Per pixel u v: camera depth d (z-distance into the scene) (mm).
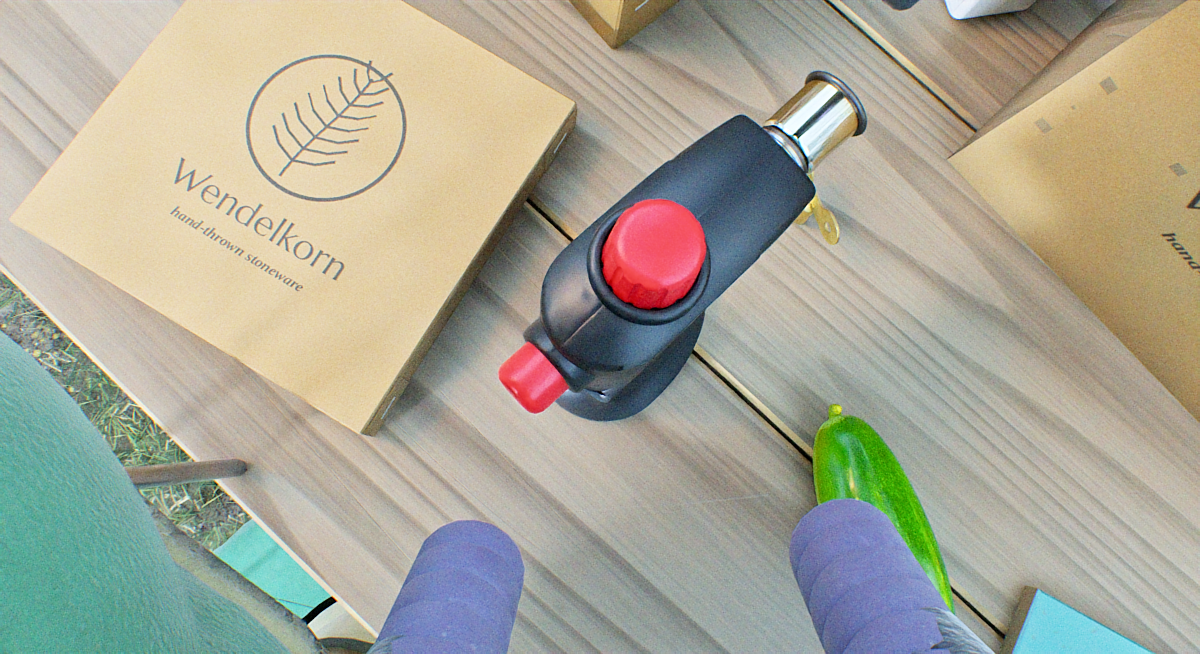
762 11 348
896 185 338
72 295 299
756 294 324
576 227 322
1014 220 335
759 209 187
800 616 302
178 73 296
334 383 280
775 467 312
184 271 283
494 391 307
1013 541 315
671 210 164
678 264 162
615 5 307
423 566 94
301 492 294
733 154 189
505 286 315
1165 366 323
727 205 184
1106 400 329
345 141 297
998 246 338
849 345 323
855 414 318
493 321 312
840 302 326
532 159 302
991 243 338
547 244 320
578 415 301
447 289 290
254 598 124
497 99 306
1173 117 242
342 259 289
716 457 310
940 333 328
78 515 79
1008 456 321
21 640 65
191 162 290
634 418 310
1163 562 319
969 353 328
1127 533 320
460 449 302
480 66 307
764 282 325
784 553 306
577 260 180
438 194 297
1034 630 300
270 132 295
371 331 285
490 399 306
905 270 332
